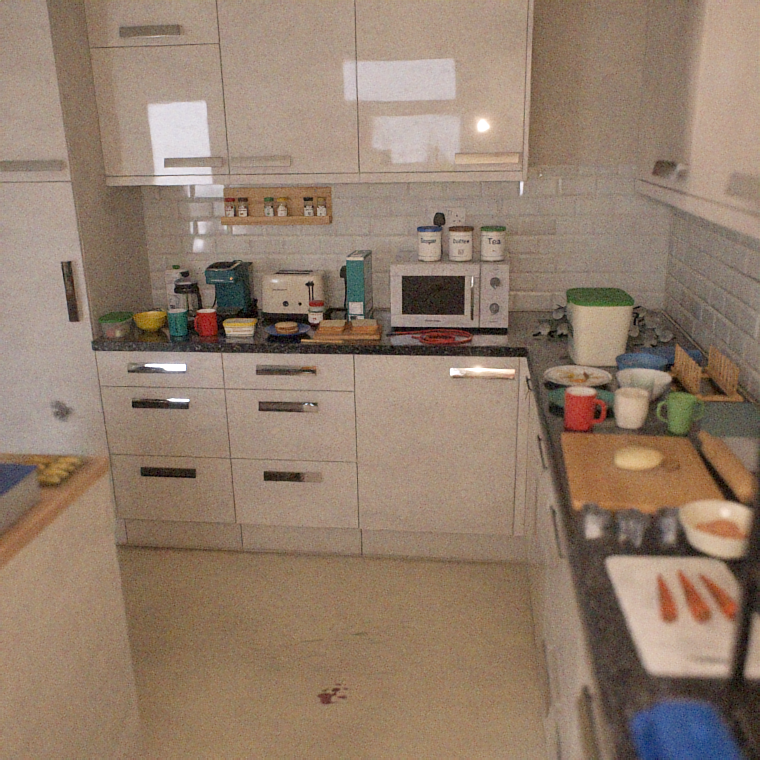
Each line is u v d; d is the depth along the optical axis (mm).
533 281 3232
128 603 2850
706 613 1165
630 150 3035
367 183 3190
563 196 3116
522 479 2892
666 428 1962
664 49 1936
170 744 2185
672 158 1835
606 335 2440
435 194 3170
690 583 1244
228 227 3319
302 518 3057
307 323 3120
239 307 3188
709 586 1246
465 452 2887
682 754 865
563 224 3145
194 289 3055
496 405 2815
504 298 2897
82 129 2820
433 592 2881
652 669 1084
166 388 2955
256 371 2858
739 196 1264
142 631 2687
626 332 2440
